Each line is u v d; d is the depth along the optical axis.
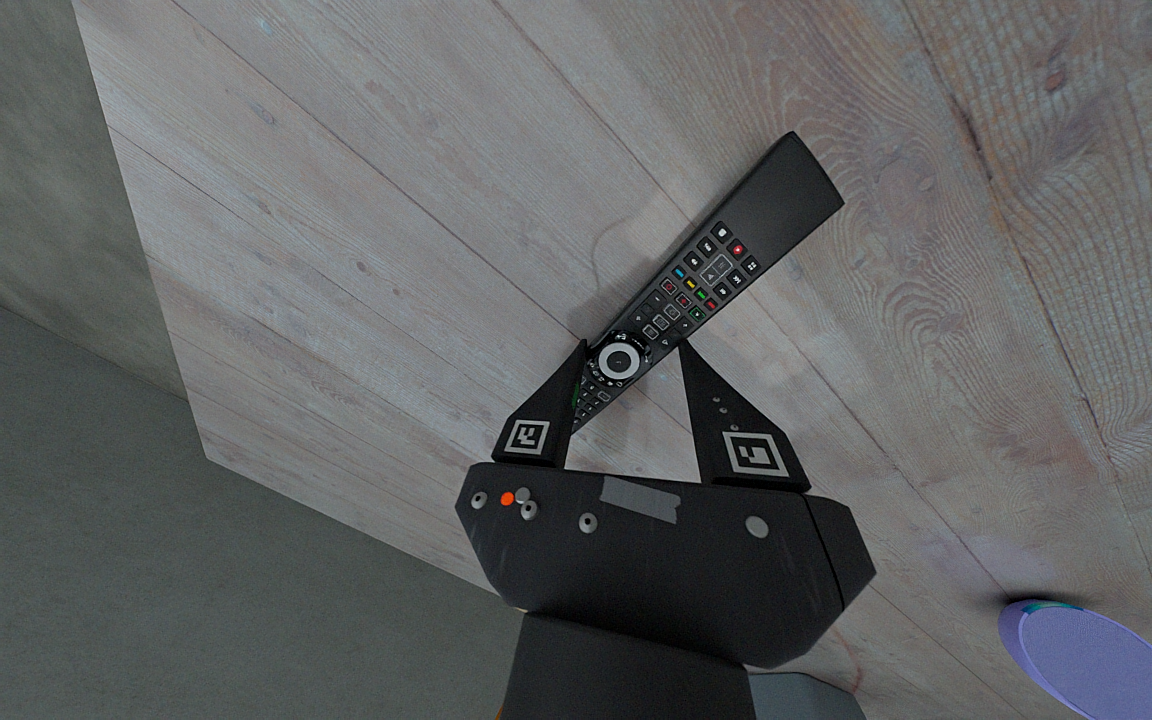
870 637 0.388
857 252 0.138
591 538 0.077
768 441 0.098
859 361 0.169
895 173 0.120
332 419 0.304
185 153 0.167
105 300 1.317
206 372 0.295
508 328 0.199
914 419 0.185
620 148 0.131
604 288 0.171
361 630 1.586
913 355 0.162
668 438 0.234
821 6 0.099
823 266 0.144
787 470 0.089
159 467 1.500
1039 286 0.133
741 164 0.127
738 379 0.191
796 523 0.072
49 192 1.024
